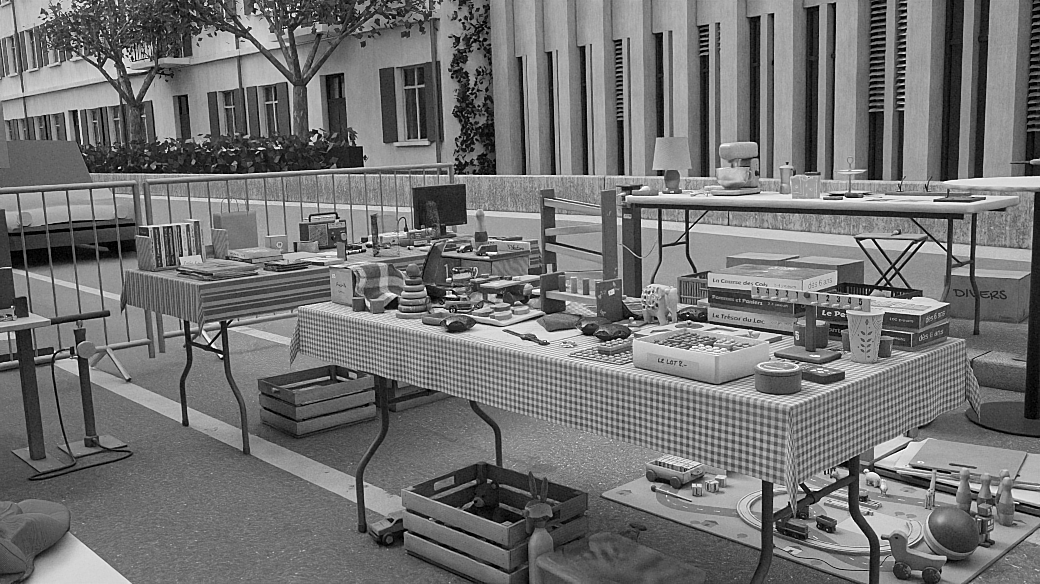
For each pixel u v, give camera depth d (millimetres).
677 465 3478
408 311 2828
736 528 3059
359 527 3150
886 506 3191
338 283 3121
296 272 4001
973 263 5038
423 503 2871
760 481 3460
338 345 2962
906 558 2670
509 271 3280
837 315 2303
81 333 4078
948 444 3559
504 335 2535
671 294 2552
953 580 2658
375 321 2811
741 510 3172
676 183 6223
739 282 2476
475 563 2737
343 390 4305
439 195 5151
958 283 5584
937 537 2740
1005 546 2858
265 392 4371
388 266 3120
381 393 3159
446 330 2631
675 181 6214
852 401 1948
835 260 6388
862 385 1971
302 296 4029
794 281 2369
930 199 4978
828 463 1901
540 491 2989
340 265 3150
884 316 2223
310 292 4053
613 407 2129
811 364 2034
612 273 2983
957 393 2276
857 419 1967
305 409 4191
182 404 4427
